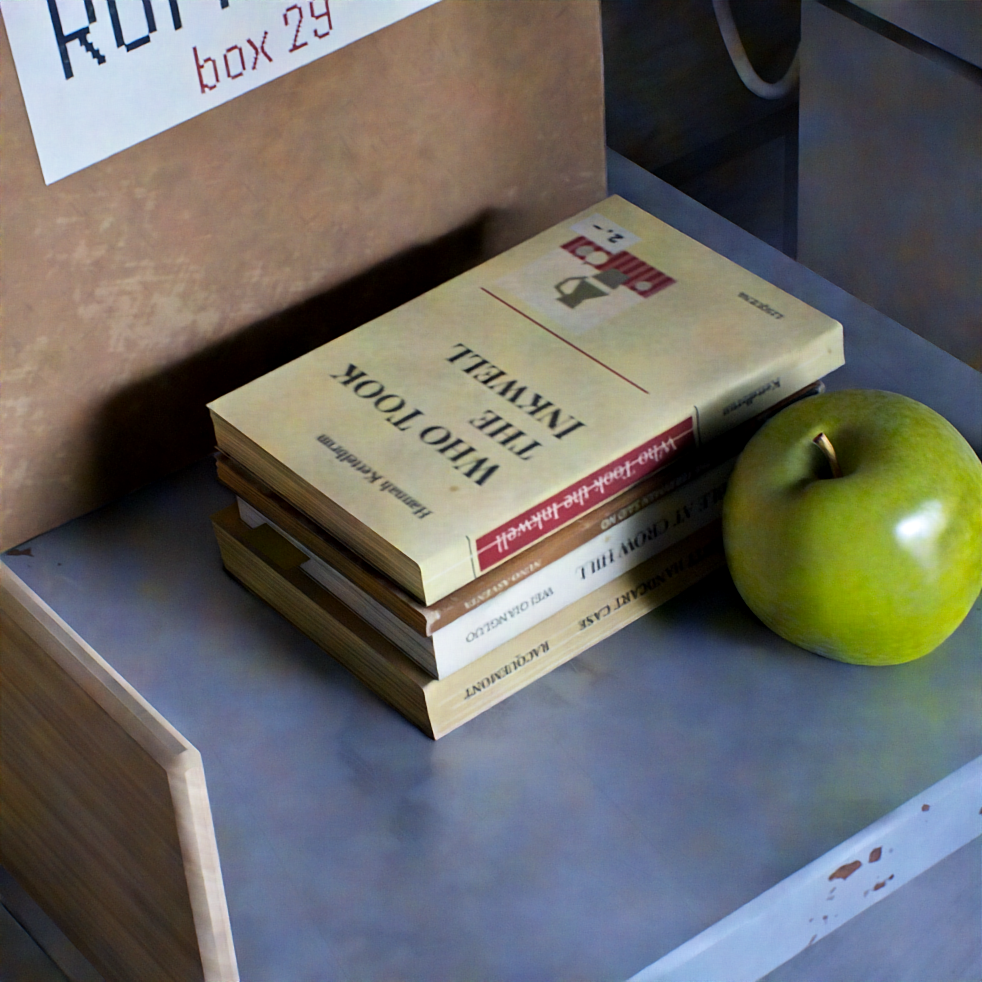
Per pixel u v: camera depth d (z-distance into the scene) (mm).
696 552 853
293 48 855
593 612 833
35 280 840
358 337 862
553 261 888
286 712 824
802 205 1167
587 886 762
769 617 803
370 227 912
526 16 907
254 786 801
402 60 885
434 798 792
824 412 803
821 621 788
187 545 888
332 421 829
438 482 803
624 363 843
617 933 748
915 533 775
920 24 1057
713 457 835
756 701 815
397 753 808
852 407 801
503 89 917
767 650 832
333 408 834
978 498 791
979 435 907
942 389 927
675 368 839
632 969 738
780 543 782
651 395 830
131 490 905
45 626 663
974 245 1087
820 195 1153
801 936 774
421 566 776
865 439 792
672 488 830
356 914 760
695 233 1009
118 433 890
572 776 796
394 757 806
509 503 794
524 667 823
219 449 846
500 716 817
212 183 863
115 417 886
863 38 1087
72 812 700
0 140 808
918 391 927
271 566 848
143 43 821
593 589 827
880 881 786
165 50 826
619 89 1231
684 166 1284
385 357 853
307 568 841
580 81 937
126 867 682
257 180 873
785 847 769
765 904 756
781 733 804
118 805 666
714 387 831
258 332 904
